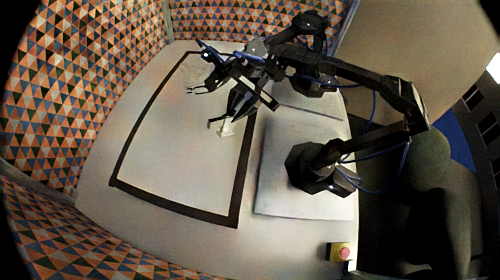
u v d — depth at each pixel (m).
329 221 0.515
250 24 0.852
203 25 0.863
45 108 0.187
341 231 0.500
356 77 0.247
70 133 0.350
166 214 0.454
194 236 0.439
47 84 0.168
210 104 0.686
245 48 0.426
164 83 0.723
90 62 0.364
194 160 0.559
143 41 0.674
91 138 0.492
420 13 0.547
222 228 0.466
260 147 0.619
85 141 0.452
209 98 0.702
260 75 0.316
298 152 0.602
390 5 0.659
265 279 0.402
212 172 0.548
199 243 0.431
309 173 0.509
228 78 0.525
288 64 0.351
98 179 0.444
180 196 0.492
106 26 0.356
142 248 0.379
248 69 0.260
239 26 0.870
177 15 0.770
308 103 0.747
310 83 0.736
